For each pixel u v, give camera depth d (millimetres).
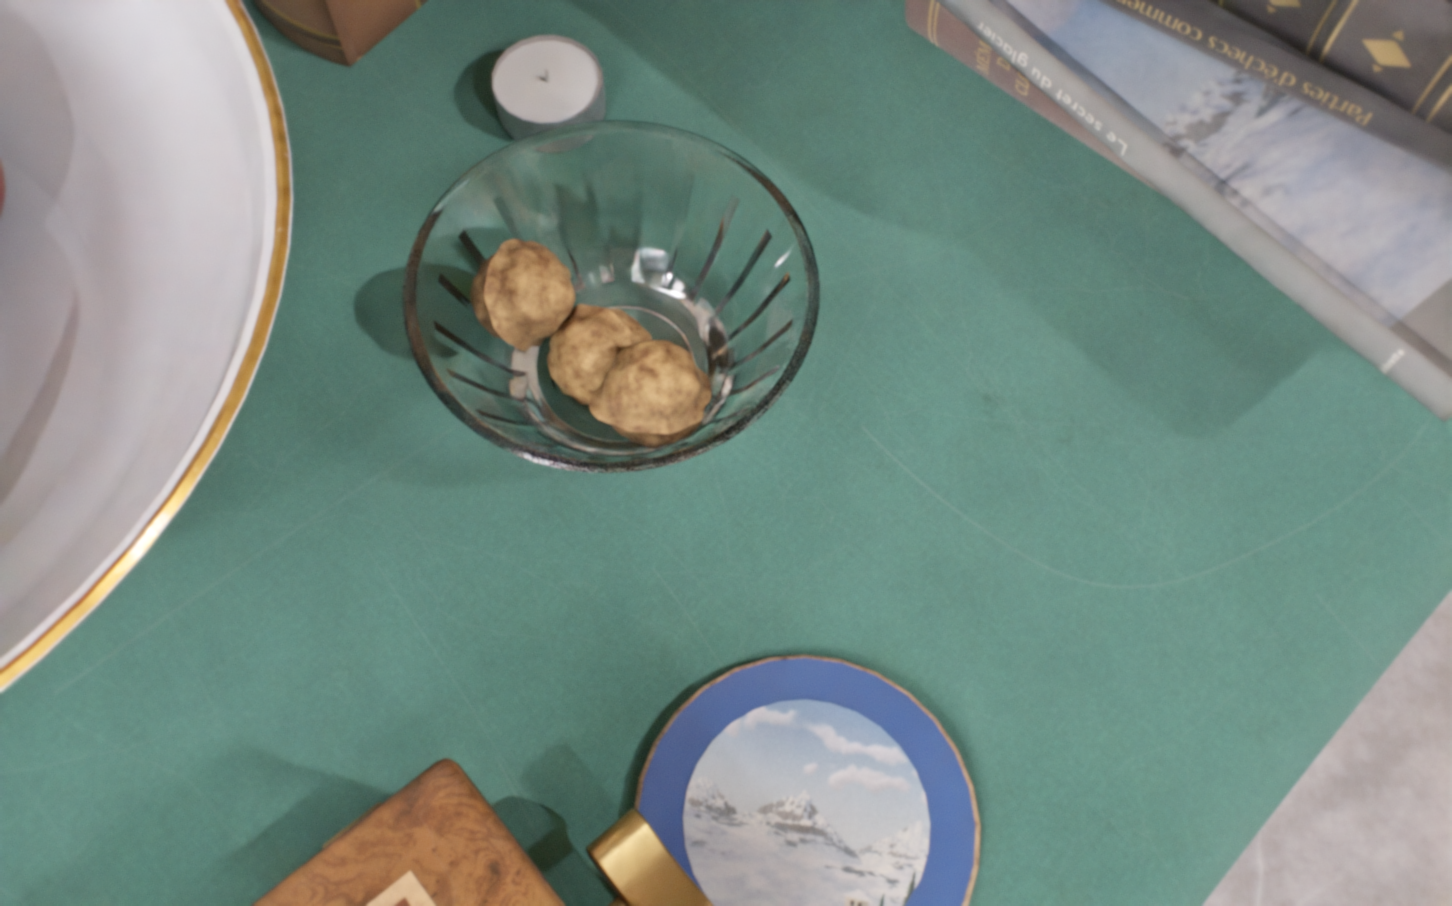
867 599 431
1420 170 418
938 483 447
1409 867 1327
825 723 408
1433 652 1413
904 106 511
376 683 418
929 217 491
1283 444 455
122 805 403
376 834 331
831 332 471
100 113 400
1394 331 396
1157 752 412
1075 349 469
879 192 495
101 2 390
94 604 291
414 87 510
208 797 404
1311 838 1335
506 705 416
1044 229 489
